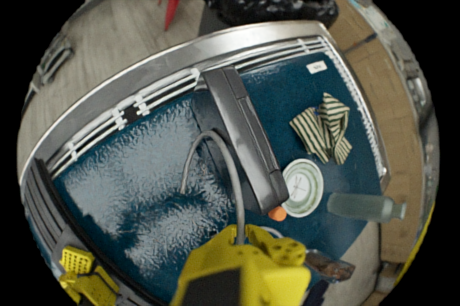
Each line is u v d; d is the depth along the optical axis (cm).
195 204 26.4
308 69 34.9
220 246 9.8
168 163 25.8
